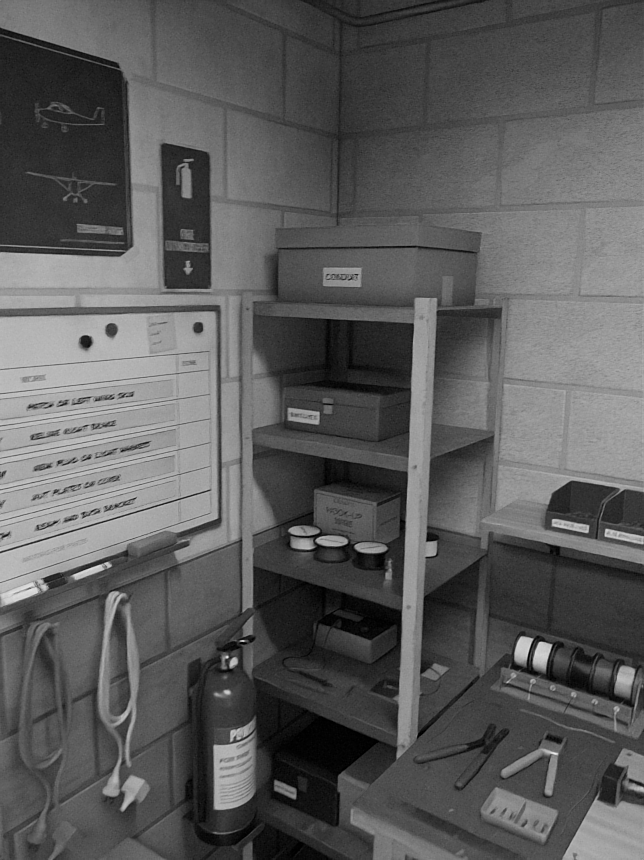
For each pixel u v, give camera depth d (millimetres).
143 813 1700
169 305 1575
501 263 1774
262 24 1696
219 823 1706
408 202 1892
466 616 1966
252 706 1702
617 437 1677
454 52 1768
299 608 2104
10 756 1398
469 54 1748
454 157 1805
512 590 1879
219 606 1824
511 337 1786
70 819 1531
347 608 2117
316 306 1607
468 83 1759
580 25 1600
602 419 1691
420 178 1864
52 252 1335
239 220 1715
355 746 2002
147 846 1725
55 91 1301
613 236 1621
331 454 1640
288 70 1785
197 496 1698
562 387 1734
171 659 1711
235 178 1685
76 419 1407
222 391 1739
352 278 1605
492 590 1911
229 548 1828
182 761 1787
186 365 1620
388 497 1893
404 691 1613
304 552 1838
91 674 1528
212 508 1744
